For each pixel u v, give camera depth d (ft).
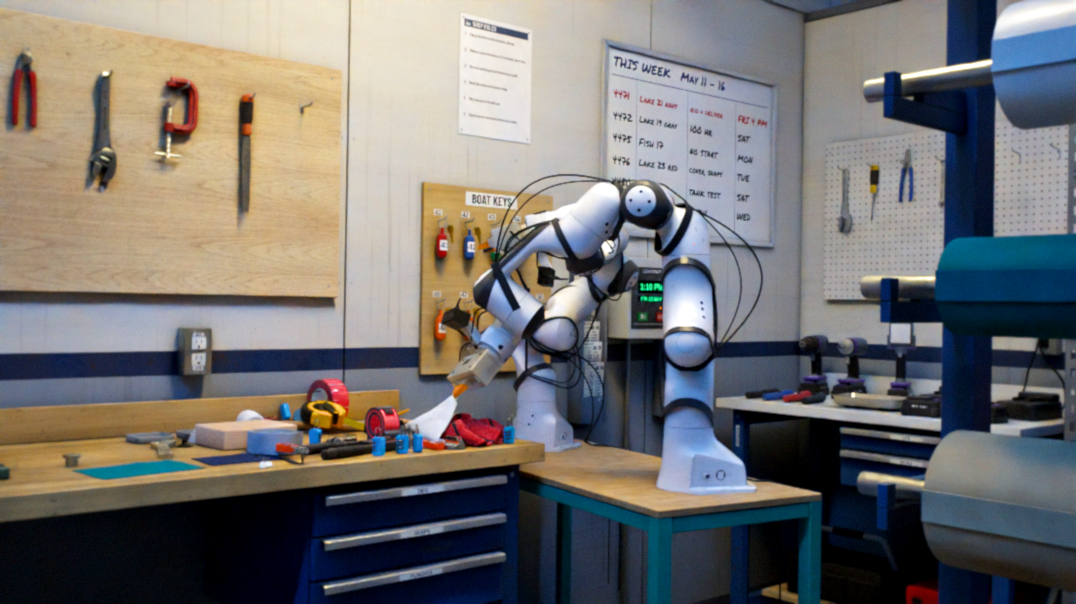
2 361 7.525
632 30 11.751
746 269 13.125
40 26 7.608
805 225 13.821
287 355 8.997
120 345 8.071
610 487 7.668
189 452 7.247
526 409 9.515
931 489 4.295
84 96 7.813
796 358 13.831
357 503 7.070
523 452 7.918
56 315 7.763
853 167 13.186
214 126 8.478
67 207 7.740
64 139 7.722
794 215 13.779
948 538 4.256
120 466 6.564
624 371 11.707
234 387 8.683
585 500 7.582
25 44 7.543
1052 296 4.001
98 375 7.964
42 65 7.619
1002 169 11.729
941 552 4.334
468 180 10.258
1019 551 4.034
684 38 12.327
